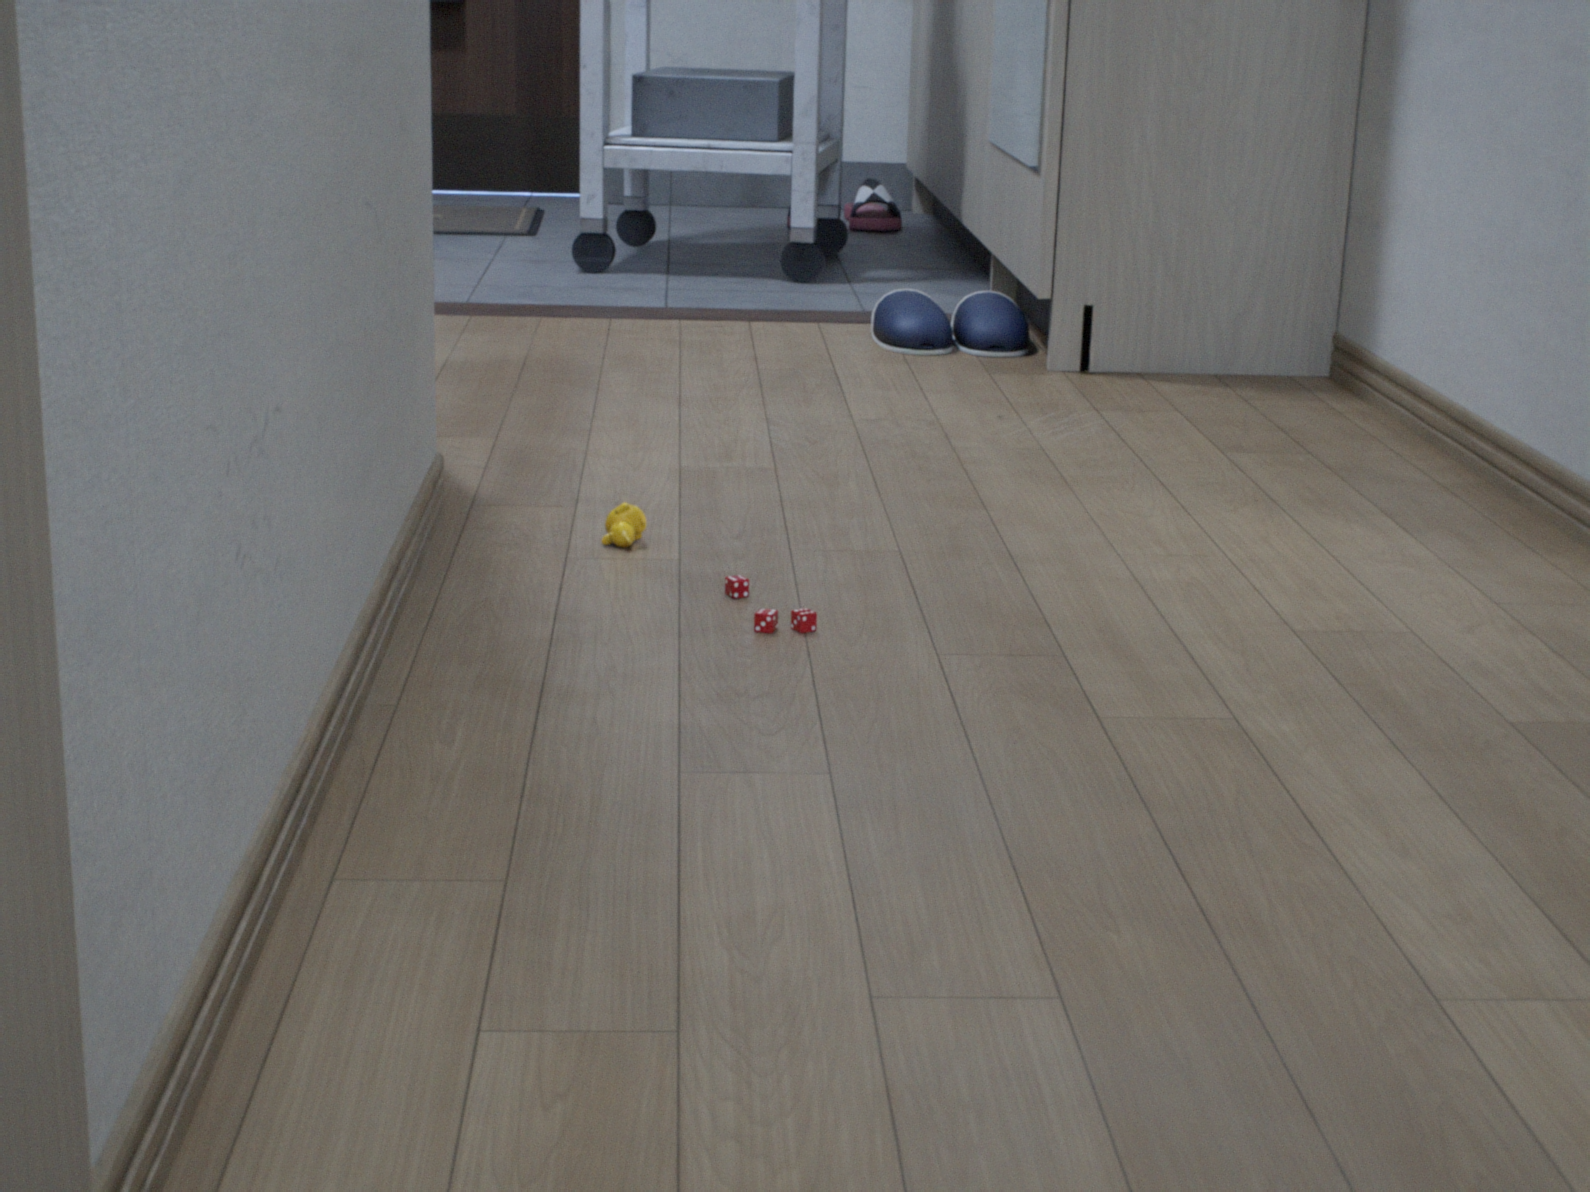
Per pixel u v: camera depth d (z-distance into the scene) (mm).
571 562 1992
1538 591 1991
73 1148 673
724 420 2605
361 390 1613
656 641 1774
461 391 2727
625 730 1572
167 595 1002
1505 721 1645
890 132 4701
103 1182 881
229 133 1126
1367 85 2863
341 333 1513
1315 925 1287
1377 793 1495
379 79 1687
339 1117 1047
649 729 1576
